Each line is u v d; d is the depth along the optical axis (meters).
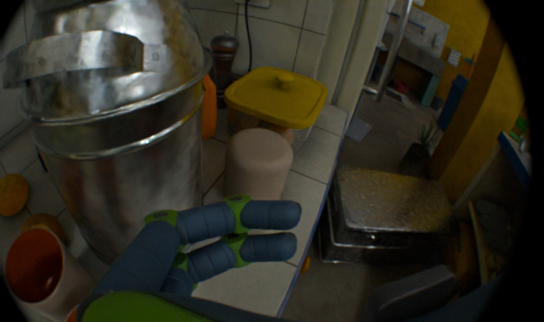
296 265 0.268
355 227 0.973
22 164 0.296
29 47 0.059
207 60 0.177
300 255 0.279
